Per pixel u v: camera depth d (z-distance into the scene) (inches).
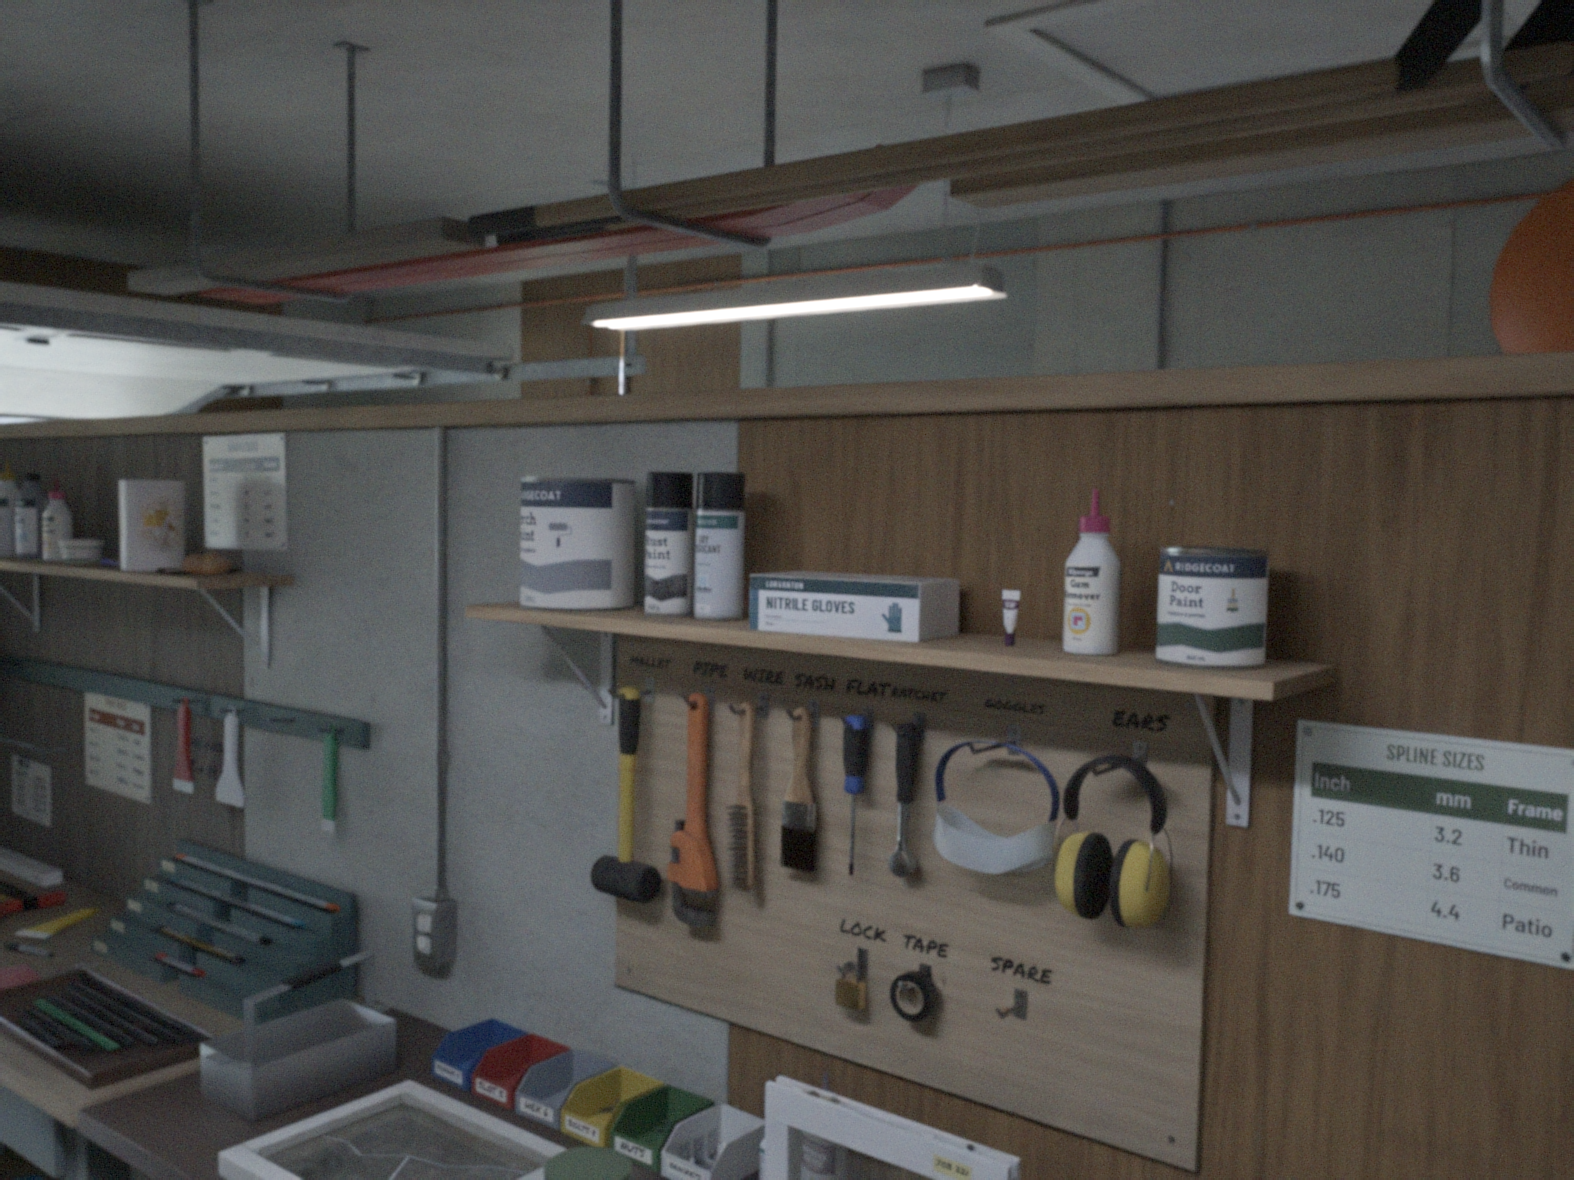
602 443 85.73
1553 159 138.62
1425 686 56.86
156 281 110.05
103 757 127.24
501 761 92.91
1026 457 67.70
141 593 121.90
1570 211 135.84
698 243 87.71
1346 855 58.94
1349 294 151.16
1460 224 144.10
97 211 181.31
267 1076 82.69
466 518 94.09
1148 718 63.85
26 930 115.81
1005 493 68.50
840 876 75.17
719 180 73.66
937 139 65.29
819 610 67.53
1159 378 62.32
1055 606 67.07
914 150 66.10
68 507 129.69
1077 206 167.67
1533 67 51.26
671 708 82.40
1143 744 63.97
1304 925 60.32
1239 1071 62.39
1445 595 56.25
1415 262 146.89
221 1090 84.14
